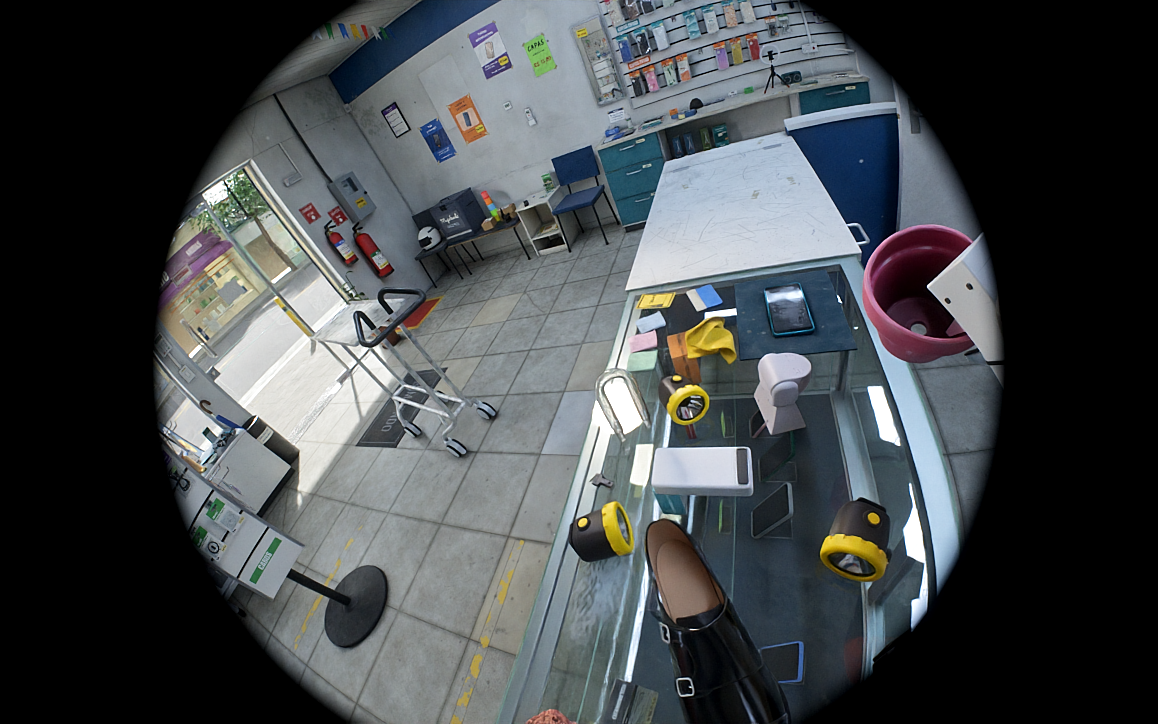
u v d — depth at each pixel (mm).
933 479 415
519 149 3702
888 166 1396
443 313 3966
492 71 3205
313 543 2127
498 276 4137
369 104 3683
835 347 615
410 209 4577
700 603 402
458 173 4063
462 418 2479
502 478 1962
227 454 2343
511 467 1995
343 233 3738
